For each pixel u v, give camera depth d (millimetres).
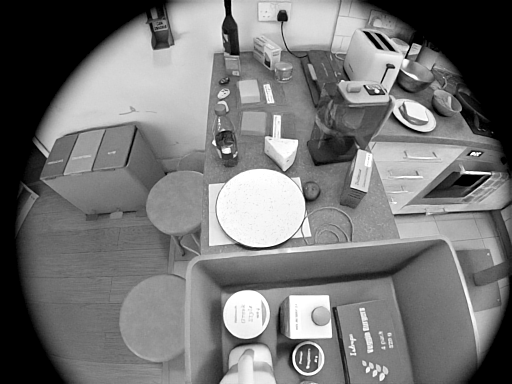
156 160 1604
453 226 1679
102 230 1606
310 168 732
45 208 1675
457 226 1680
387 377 463
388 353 484
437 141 839
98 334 1320
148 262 1520
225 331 532
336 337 530
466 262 1546
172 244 1572
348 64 904
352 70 881
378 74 791
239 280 533
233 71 909
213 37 941
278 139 689
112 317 1367
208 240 627
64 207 1680
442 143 849
